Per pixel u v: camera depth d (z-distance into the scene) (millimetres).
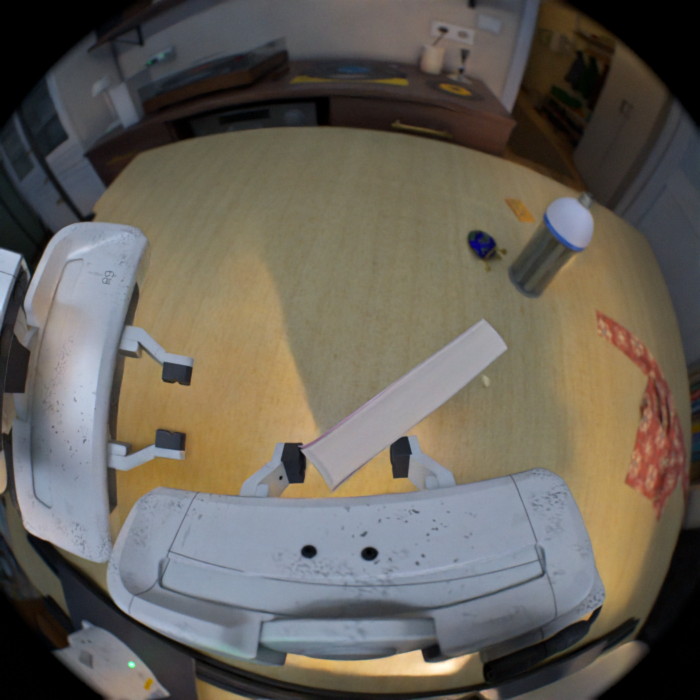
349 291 390
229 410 337
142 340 136
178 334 370
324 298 387
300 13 433
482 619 57
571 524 79
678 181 393
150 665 148
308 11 425
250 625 59
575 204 239
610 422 325
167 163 537
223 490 304
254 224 436
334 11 430
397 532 94
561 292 399
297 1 367
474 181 485
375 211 443
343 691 196
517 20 275
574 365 356
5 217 798
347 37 558
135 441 319
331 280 396
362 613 68
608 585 224
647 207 708
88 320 112
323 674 213
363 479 312
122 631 168
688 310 553
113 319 122
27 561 183
